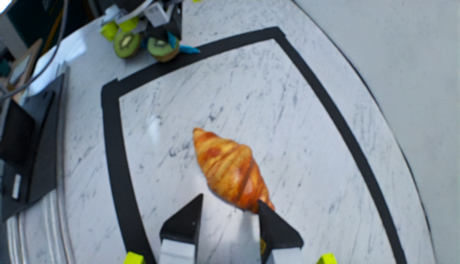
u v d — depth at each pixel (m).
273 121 0.250
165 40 0.232
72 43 0.290
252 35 0.329
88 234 0.153
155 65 0.271
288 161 0.227
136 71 0.263
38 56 0.585
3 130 0.084
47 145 0.153
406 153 0.254
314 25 0.393
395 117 0.263
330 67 0.325
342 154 0.241
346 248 0.181
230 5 0.376
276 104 0.263
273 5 0.404
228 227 0.186
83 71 0.255
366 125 0.274
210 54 0.292
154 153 0.211
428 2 0.115
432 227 0.180
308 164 0.228
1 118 0.081
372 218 0.200
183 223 0.110
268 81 0.281
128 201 0.181
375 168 0.238
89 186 0.178
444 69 0.125
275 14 0.383
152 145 0.215
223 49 0.301
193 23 0.329
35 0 0.472
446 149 0.149
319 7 0.365
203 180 0.205
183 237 0.098
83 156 0.192
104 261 0.144
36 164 0.138
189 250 0.094
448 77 0.120
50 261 0.100
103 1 1.637
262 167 0.220
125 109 0.232
